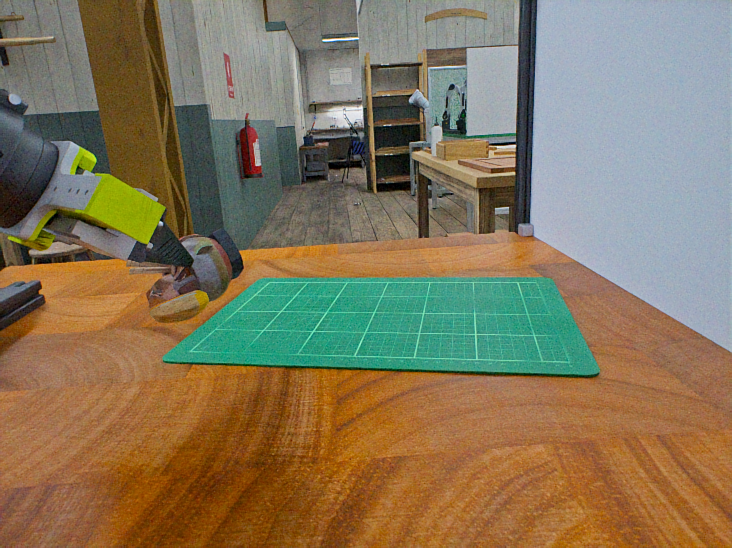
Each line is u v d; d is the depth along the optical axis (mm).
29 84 3404
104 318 563
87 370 441
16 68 3372
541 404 349
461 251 748
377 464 299
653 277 500
